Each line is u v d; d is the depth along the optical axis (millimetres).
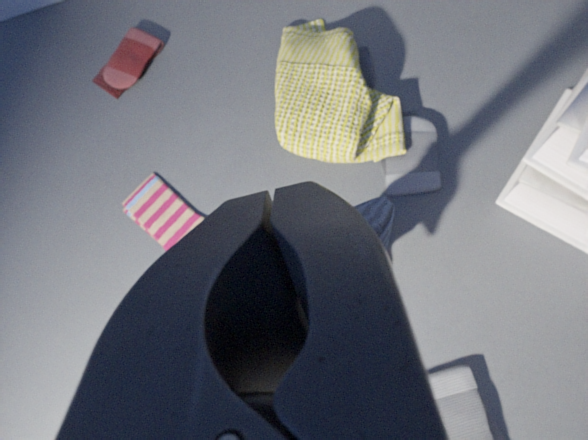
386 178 479
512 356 418
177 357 74
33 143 595
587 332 413
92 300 510
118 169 559
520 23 524
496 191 468
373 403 58
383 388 60
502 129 488
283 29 570
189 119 563
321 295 77
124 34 627
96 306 507
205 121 558
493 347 423
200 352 73
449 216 469
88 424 68
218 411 64
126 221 534
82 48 632
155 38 594
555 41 509
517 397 407
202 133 554
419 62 531
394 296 72
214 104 564
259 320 110
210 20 607
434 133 485
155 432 64
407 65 533
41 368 495
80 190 559
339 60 494
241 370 96
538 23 520
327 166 510
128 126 577
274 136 535
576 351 410
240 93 562
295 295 138
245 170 527
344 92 484
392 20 556
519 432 398
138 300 90
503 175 472
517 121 488
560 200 391
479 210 465
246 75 569
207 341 77
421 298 448
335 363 65
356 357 65
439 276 452
